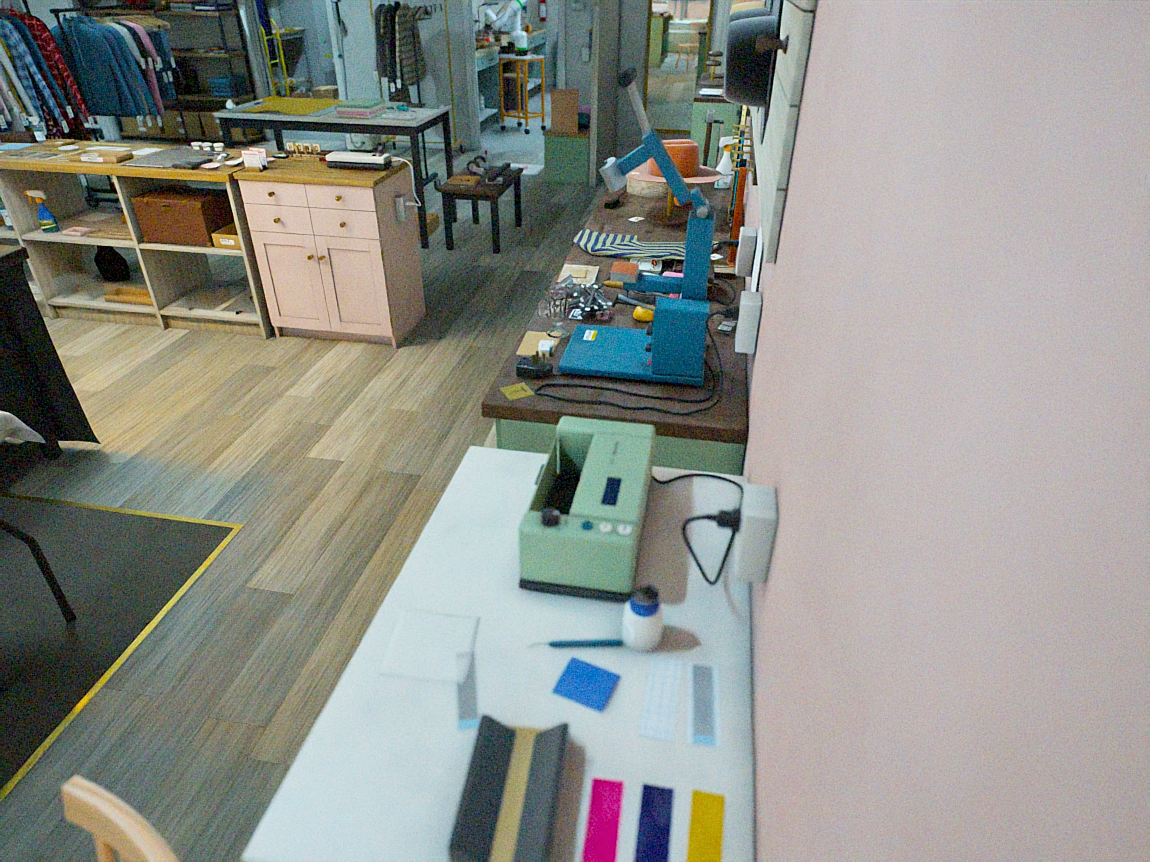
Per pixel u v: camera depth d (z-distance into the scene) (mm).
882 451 512
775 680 880
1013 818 275
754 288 1855
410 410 3497
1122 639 221
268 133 8624
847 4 886
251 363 3884
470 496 1462
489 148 8411
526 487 1489
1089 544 244
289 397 3587
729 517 1051
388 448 3221
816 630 671
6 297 2815
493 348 4064
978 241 373
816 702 639
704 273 1742
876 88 664
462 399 3588
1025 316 310
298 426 3365
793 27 1362
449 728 1020
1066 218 284
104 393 3602
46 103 5270
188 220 3848
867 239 634
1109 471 237
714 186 3423
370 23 7801
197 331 4211
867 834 452
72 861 1738
